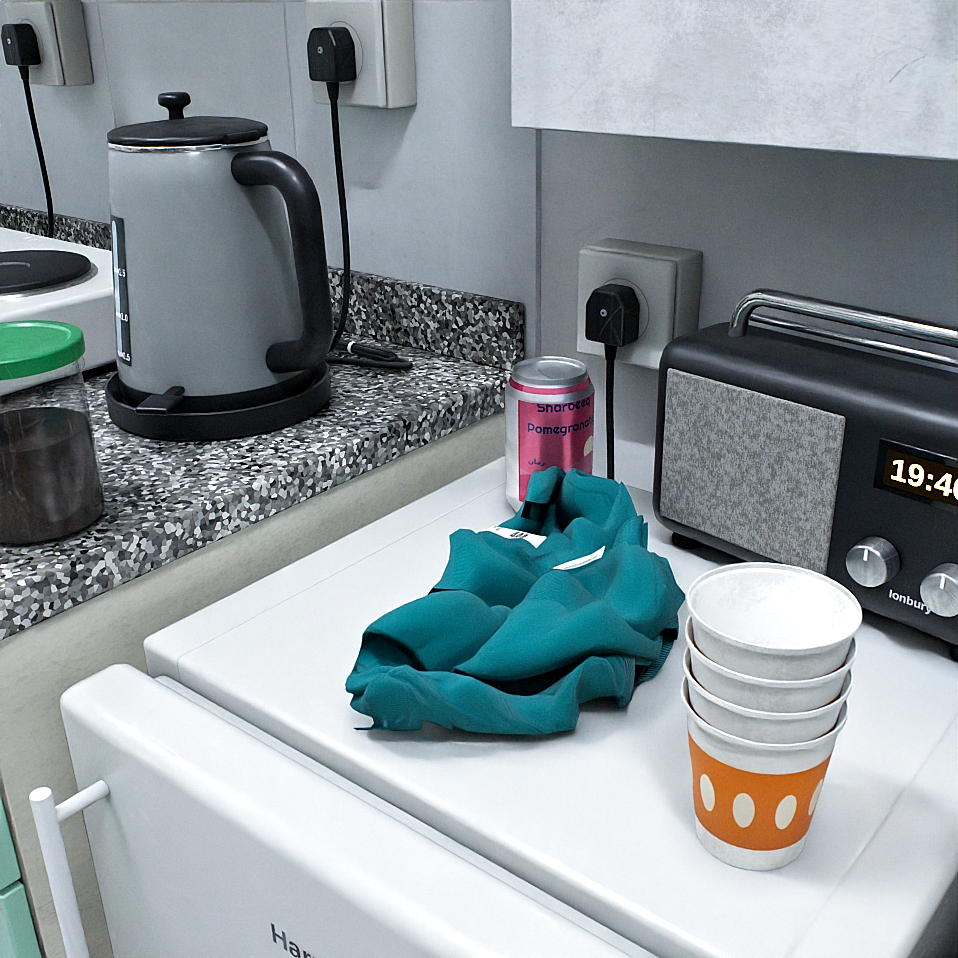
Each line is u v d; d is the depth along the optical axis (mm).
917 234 740
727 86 652
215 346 829
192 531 737
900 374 663
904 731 601
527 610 606
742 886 502
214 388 839
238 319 829
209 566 763
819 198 774
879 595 671
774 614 516
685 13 653
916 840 526
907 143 599
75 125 1302
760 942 473
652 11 666
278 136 1089
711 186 823
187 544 736
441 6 913
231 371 838
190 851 611
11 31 1198
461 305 989
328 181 1066
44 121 1340
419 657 599
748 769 479
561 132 890
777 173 787
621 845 527
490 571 660
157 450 830
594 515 744
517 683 627
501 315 963
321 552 804
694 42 656
